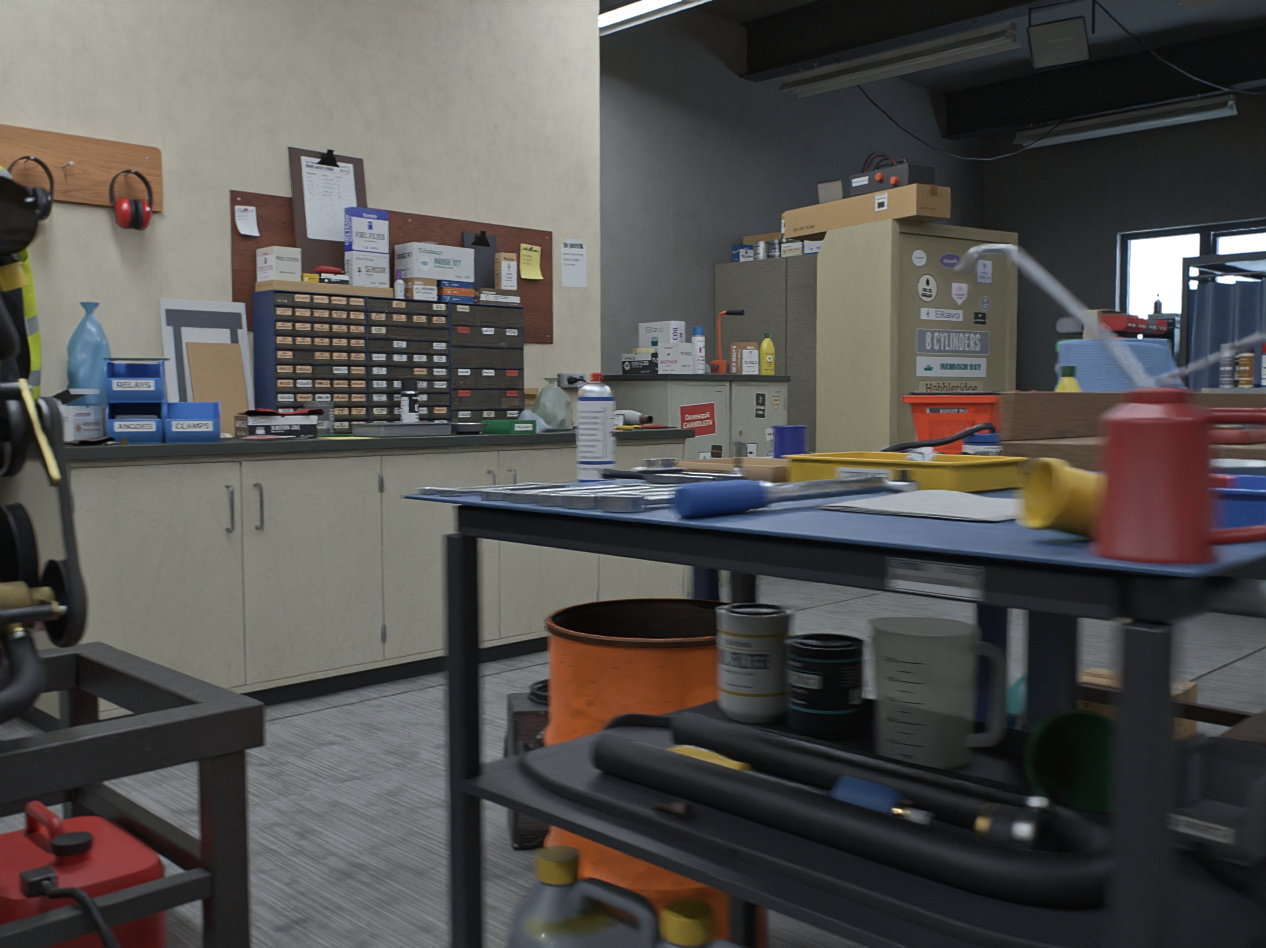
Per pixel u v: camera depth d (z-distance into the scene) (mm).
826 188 7104
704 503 994
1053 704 1428
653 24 7104
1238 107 8502
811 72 7332
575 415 5263
